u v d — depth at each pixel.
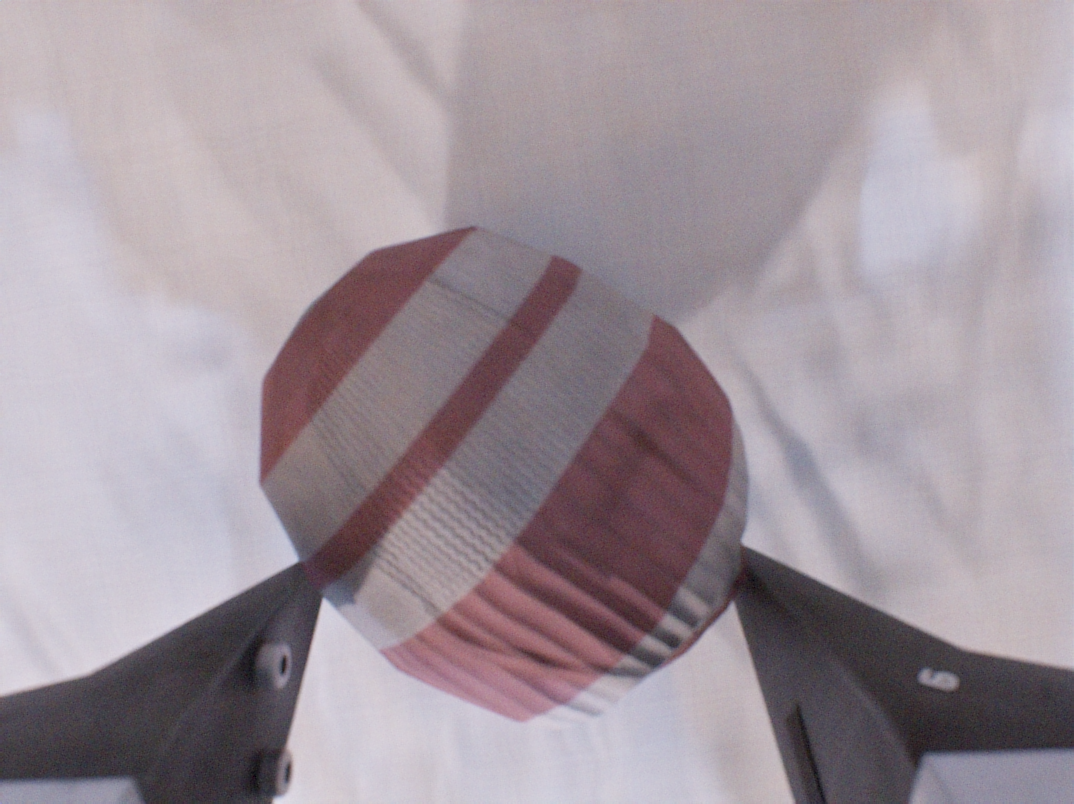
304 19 0.143
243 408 0.152
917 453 0.153
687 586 0.096
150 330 0.150
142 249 0.148
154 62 0.144
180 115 0.145
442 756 0.162
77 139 0.146
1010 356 0.150
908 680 0.080
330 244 0.148
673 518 0.096
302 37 0.143
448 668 0.100
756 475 0.153
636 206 0.147
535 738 0.161
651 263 0.148
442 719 0.161
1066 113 0.144
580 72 0.144
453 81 0.144
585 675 0.097
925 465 0.153
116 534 0.156
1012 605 0.157
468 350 0.091
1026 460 0.153
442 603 0.093
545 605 0.092
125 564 0.157
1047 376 0.151
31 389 0.152
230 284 0.149
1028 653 0.158
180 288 0.149
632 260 0.148
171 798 0.072
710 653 0.158
